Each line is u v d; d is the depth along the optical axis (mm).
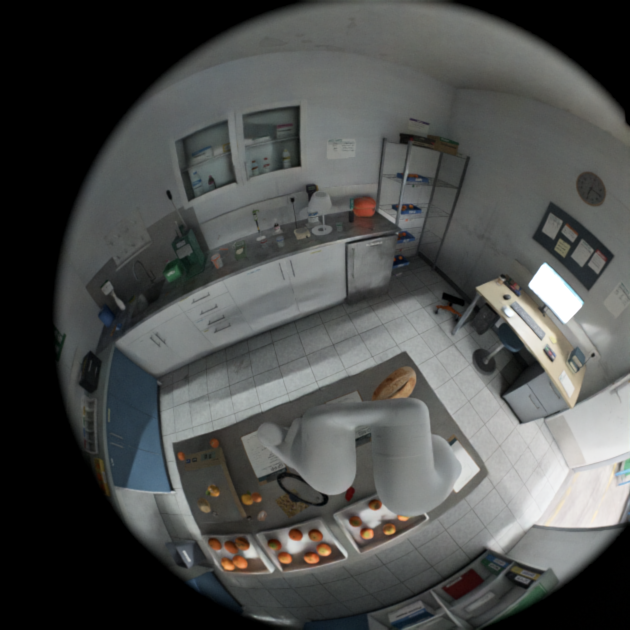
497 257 1855
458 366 1897
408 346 2002
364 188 1765
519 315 1408
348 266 1777
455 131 1453
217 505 331
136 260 791
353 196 1832
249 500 411
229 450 546
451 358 1952
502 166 1279
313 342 1922
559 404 1028
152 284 1025
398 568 632
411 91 1008
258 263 1256
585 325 1098
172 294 989
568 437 1133
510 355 2029
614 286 730
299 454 246
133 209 503
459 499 521
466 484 563
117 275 646
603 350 924
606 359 892
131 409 602
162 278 1091
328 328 2047
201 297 1150
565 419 1202
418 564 654
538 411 1244
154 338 992
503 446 1356
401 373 806
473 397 1686
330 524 439
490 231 1799
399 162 1715
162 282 1093
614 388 680
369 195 1910
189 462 413
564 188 852
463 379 1806
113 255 509
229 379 1531
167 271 985
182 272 1130
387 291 2396
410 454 193
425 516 465
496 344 2116
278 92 647
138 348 880
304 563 285
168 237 966
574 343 1244
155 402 1012
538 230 1282
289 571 222
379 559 703
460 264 2400
